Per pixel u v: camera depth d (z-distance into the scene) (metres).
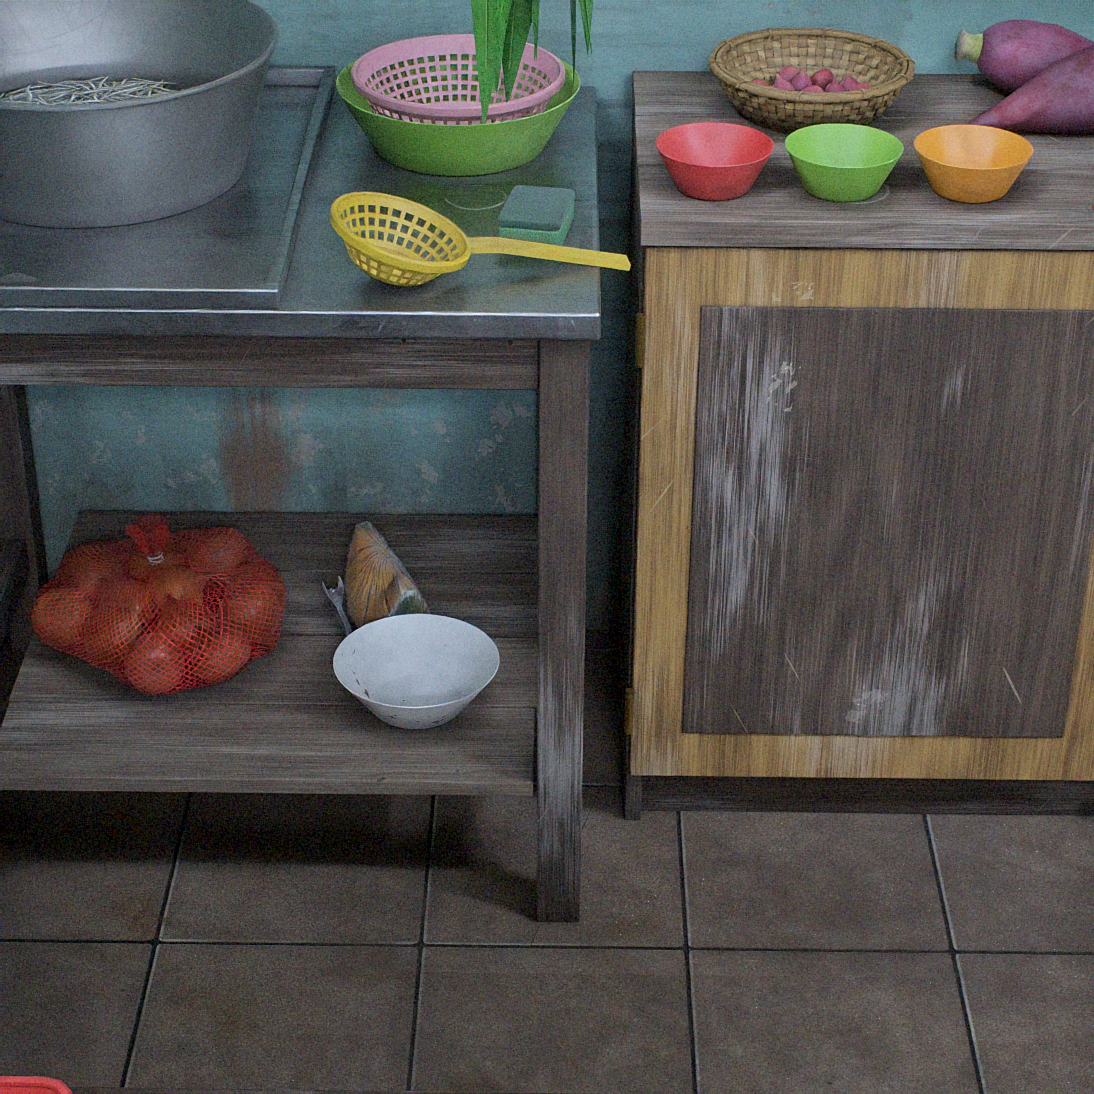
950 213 2.406
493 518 3.049
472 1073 2.459
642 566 2.613
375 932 2.651
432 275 2.268
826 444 2.525
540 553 2.409
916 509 2.566
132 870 2.742
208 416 3.022
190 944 2.631
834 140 2.488
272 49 2.439
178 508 3.095
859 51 2.703
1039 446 2.524
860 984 2.581
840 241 2.398
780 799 2.833
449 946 2.635
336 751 2.610
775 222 2.388
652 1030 2.515
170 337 2.296
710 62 2.616
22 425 2.970
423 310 2.248
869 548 2.593
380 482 3.070
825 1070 2.466
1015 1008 2.549
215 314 2.249
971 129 2.486
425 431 3.030
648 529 2.588
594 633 3.177
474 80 2.688
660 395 2.501
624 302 2.931
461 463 3.054
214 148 2.418
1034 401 2.495
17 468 2.985
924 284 2.430
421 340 2.294
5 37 2.611
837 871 2.748
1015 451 2.527
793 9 2.732
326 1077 2.453
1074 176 2.493
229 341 2.297
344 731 2.643
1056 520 2.572
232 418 3.023
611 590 3.153
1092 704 2.703
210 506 3.092
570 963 2.608
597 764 2.926
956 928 2.662
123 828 2.810
